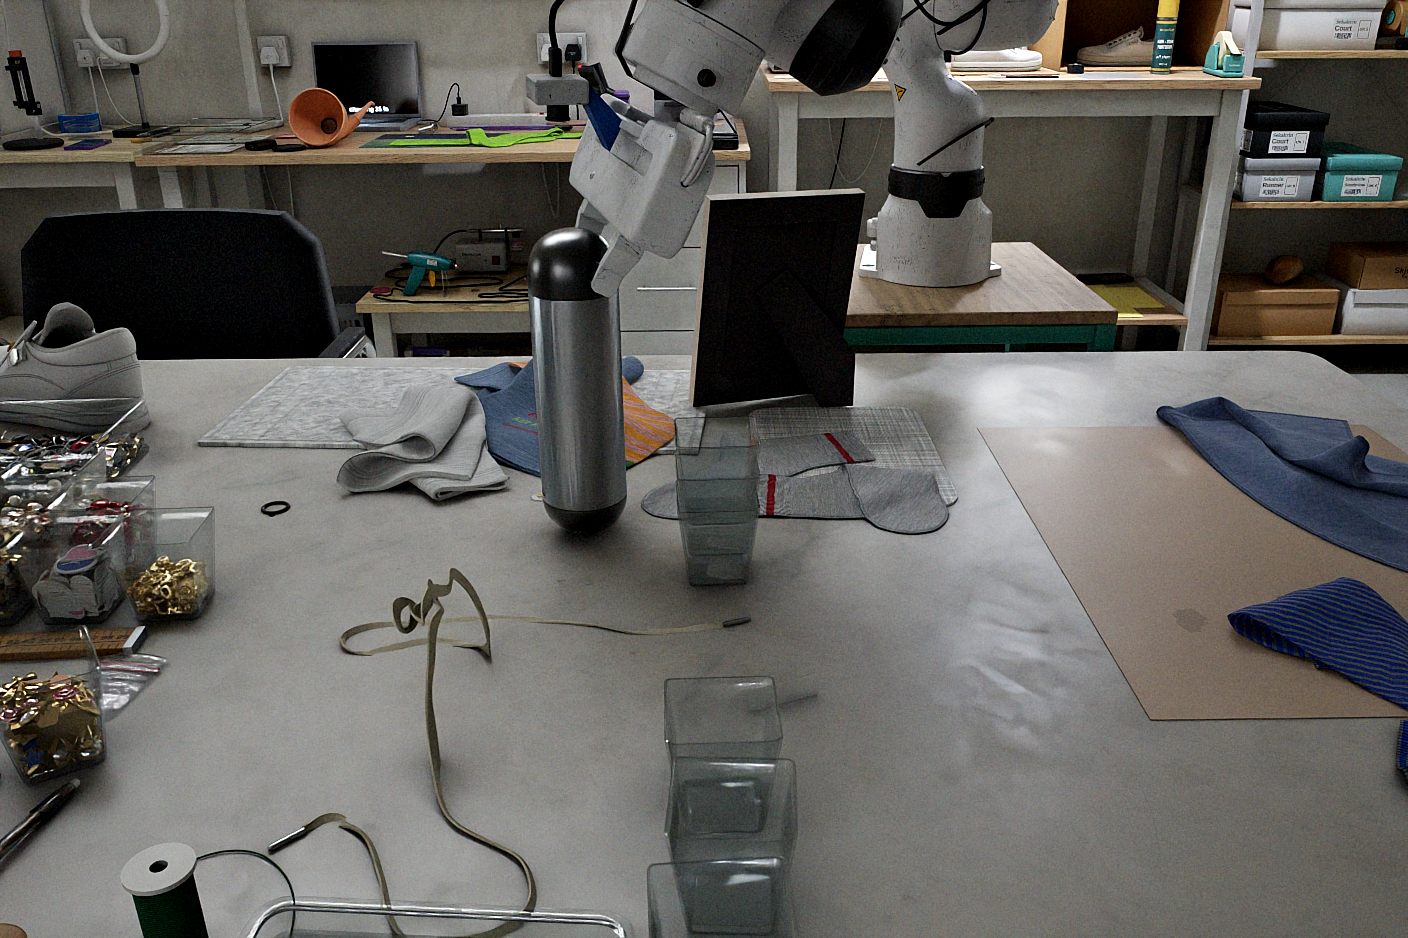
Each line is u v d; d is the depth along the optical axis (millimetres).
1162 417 1122
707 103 787
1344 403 1167
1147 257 3709
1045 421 1126
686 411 1147
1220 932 528
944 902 547
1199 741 659
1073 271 3840
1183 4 3441
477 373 1246
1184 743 657
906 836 589
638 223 734
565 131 3350
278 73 3582
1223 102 3051
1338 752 648
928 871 566
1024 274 1527
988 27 1342
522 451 1044
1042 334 1374
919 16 1369
